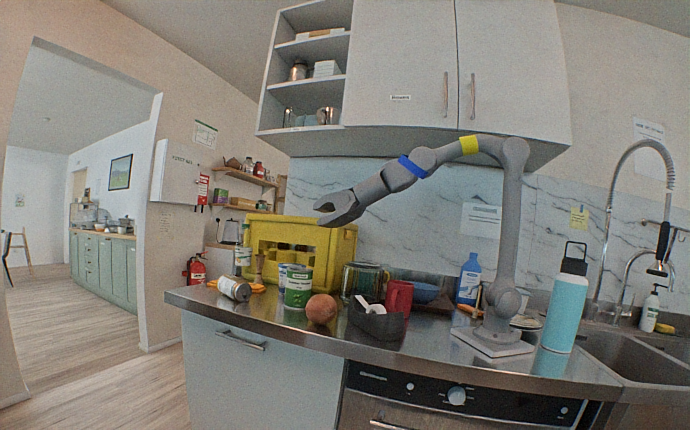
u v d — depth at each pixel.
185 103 1.737
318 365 0.633
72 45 0.840
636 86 0.616
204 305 0.664
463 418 0.520
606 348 0.720
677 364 0.391
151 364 1.674
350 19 0.928
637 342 0.587
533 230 0.927
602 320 0.807
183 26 1.250
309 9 0.880
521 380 0.404
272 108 1.045
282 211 3.513
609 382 0.338
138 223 1.703
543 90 0.583
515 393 0.469
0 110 0.642
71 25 0.779
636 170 0.695
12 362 0.866
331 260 0.902
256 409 0.727
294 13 0.909
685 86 0.482
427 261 1.112
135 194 3.043
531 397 0.454
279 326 0.581
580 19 0.657
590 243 0.826
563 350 0.491
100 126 2.855
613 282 0.792
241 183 2.623
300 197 1.300
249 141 2.594
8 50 0.558
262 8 1.154
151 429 1.075
